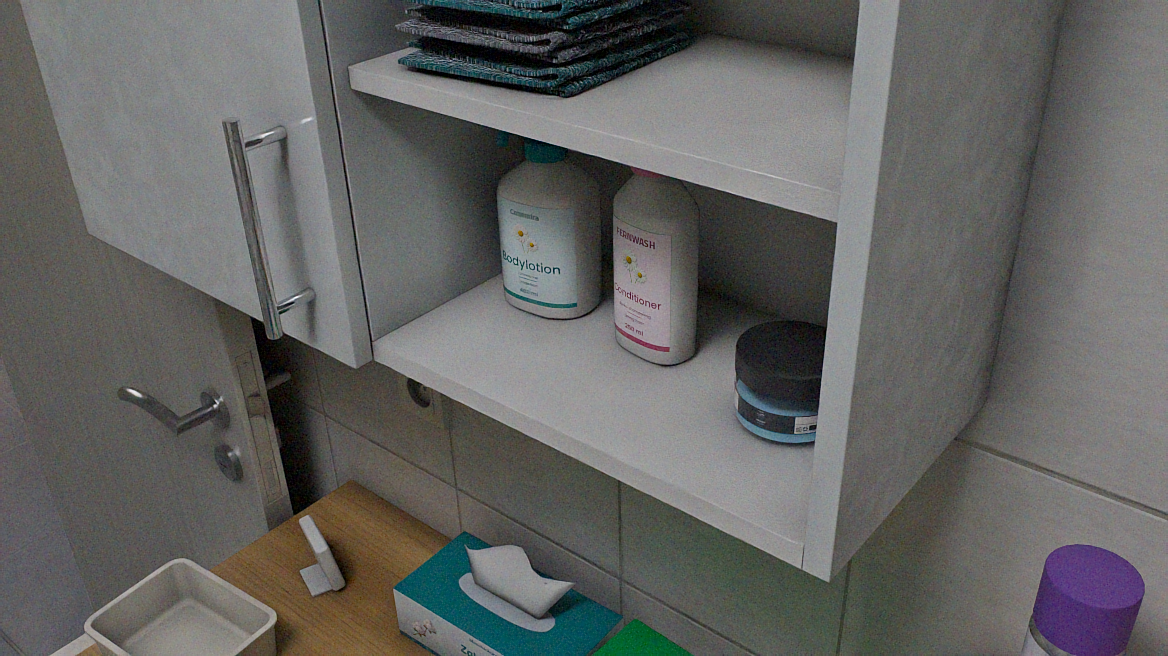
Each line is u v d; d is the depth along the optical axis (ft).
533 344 2.633
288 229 2.586
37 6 2.969
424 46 2.312
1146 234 2.081
